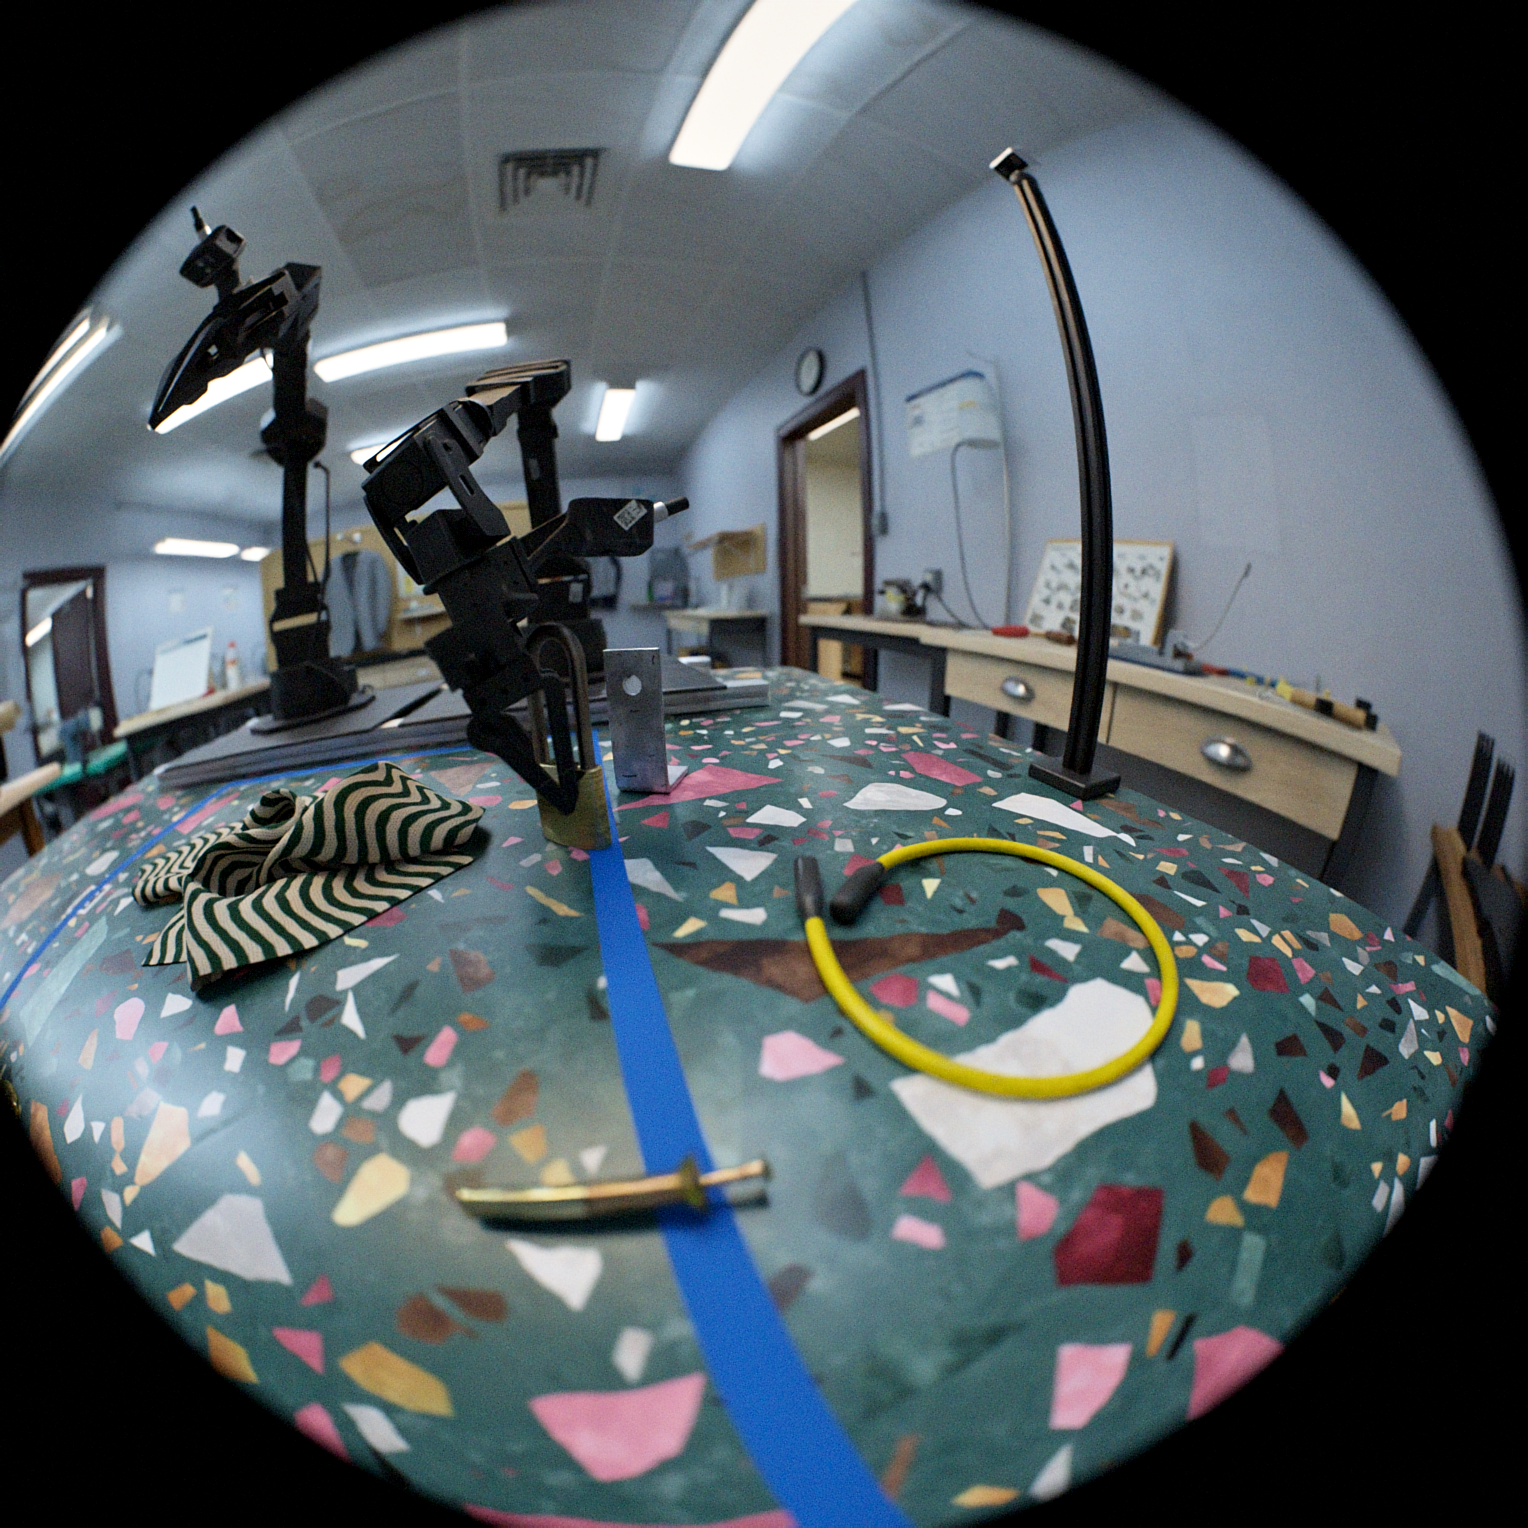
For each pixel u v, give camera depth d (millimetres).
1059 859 227
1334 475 330
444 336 1680
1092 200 450
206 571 2717
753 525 3439
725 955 187
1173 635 613
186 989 112
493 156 546
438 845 255
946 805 316
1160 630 912
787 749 444
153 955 119
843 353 1934
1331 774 324
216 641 3065
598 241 1260
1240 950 136
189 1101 65
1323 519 408
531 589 232
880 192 929
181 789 368
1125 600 950
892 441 1815
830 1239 78
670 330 2221
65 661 1089
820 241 1336
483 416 254
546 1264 68
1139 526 925
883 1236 77
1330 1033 70
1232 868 196
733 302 1929
